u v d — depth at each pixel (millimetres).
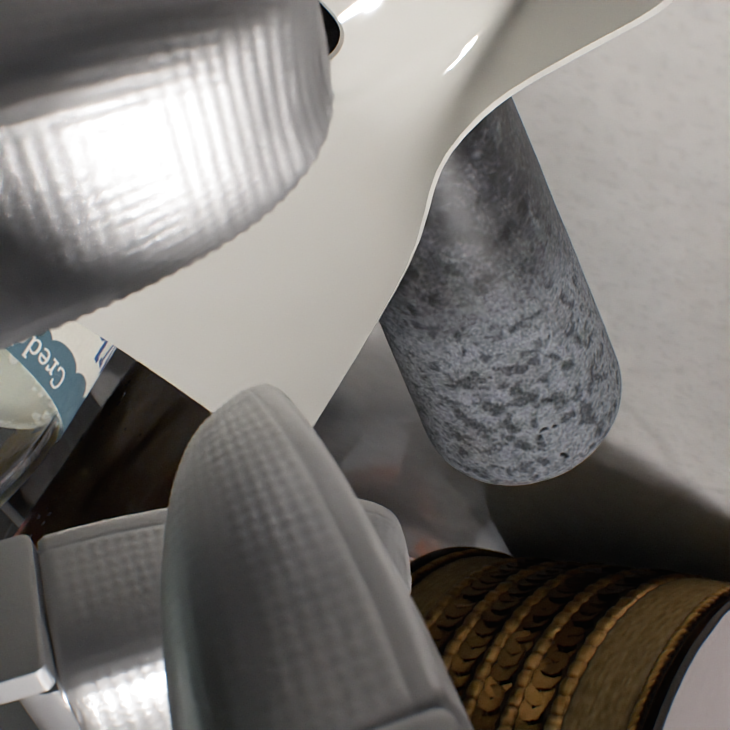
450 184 224
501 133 226
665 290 278
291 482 79
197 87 70
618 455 349
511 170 231
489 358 253
